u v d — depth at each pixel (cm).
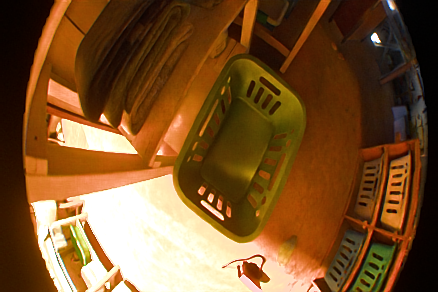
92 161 13.1
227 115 74.5
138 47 19.4
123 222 77.4
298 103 47.6
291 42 89.9
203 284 74.1
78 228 52.5
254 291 60.0
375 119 85.5
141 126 30.3
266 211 43.8
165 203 79.5
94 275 41.6
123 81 18.9
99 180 13.5
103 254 72.5
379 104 87.9
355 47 94.4
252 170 72.1
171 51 28.6
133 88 22.2
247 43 71.5
